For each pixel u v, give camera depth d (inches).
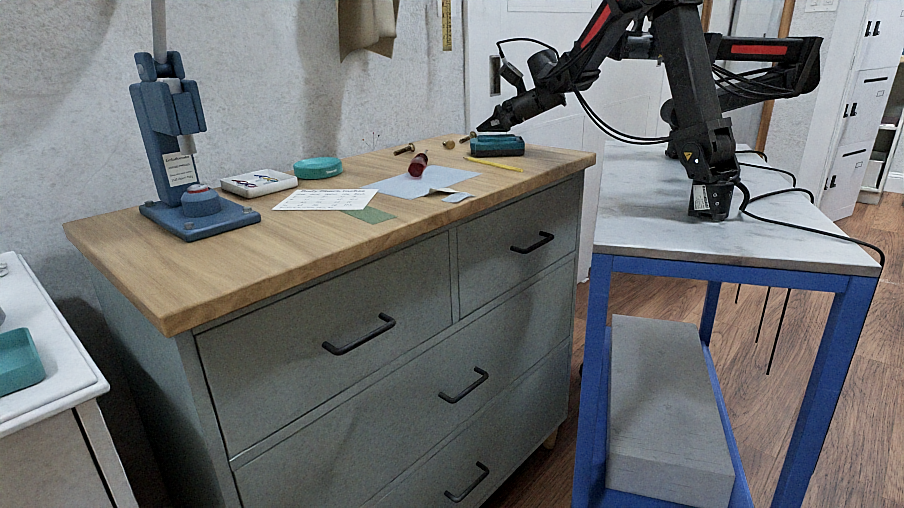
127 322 27.78
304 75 40.92
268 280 22.58
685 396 44.50
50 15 28.55
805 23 86.84
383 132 48.39
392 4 39.66
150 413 32.64
